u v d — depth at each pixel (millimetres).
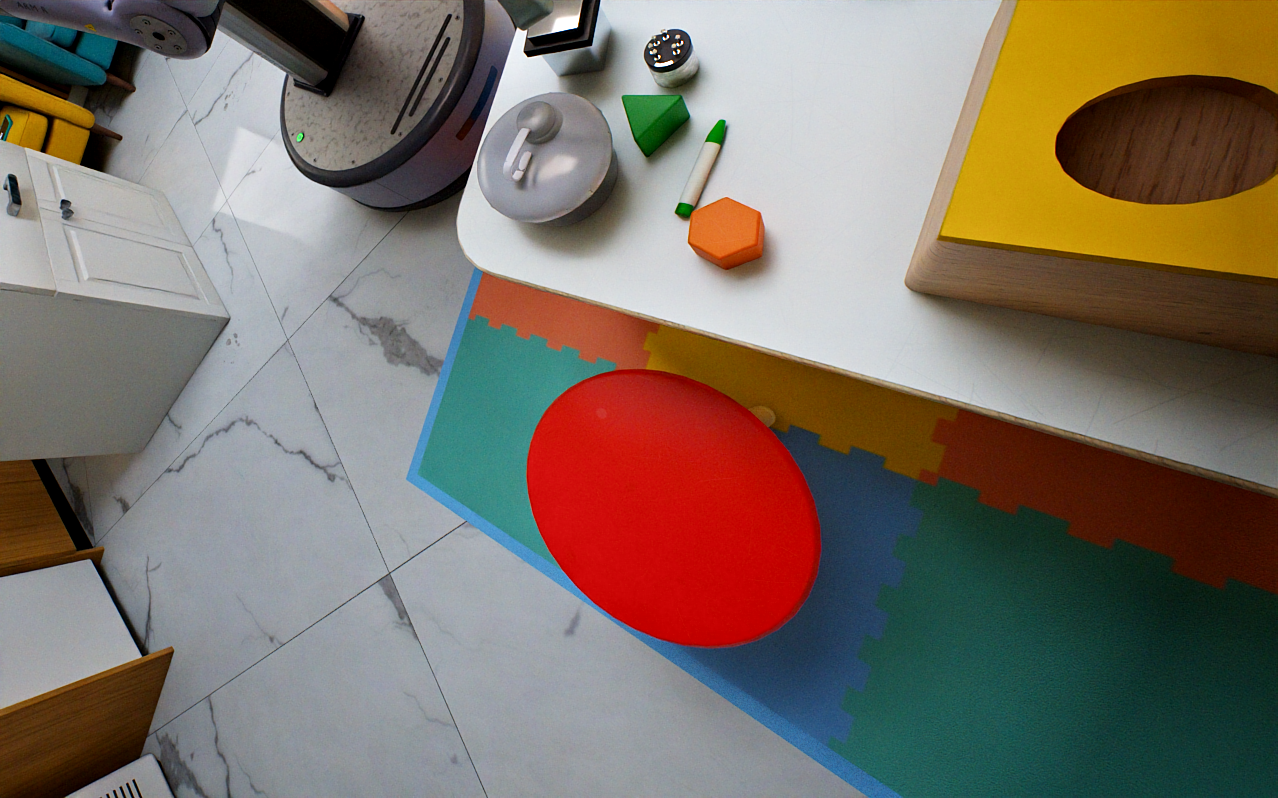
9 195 1384
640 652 752
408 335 1141
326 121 1081
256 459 1387
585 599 811
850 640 616
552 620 837
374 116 988
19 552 1647
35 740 1213
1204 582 479
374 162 963
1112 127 263
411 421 1090
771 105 367
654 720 726
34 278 1220
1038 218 194
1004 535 559
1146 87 189
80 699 1273
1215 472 231
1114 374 252
